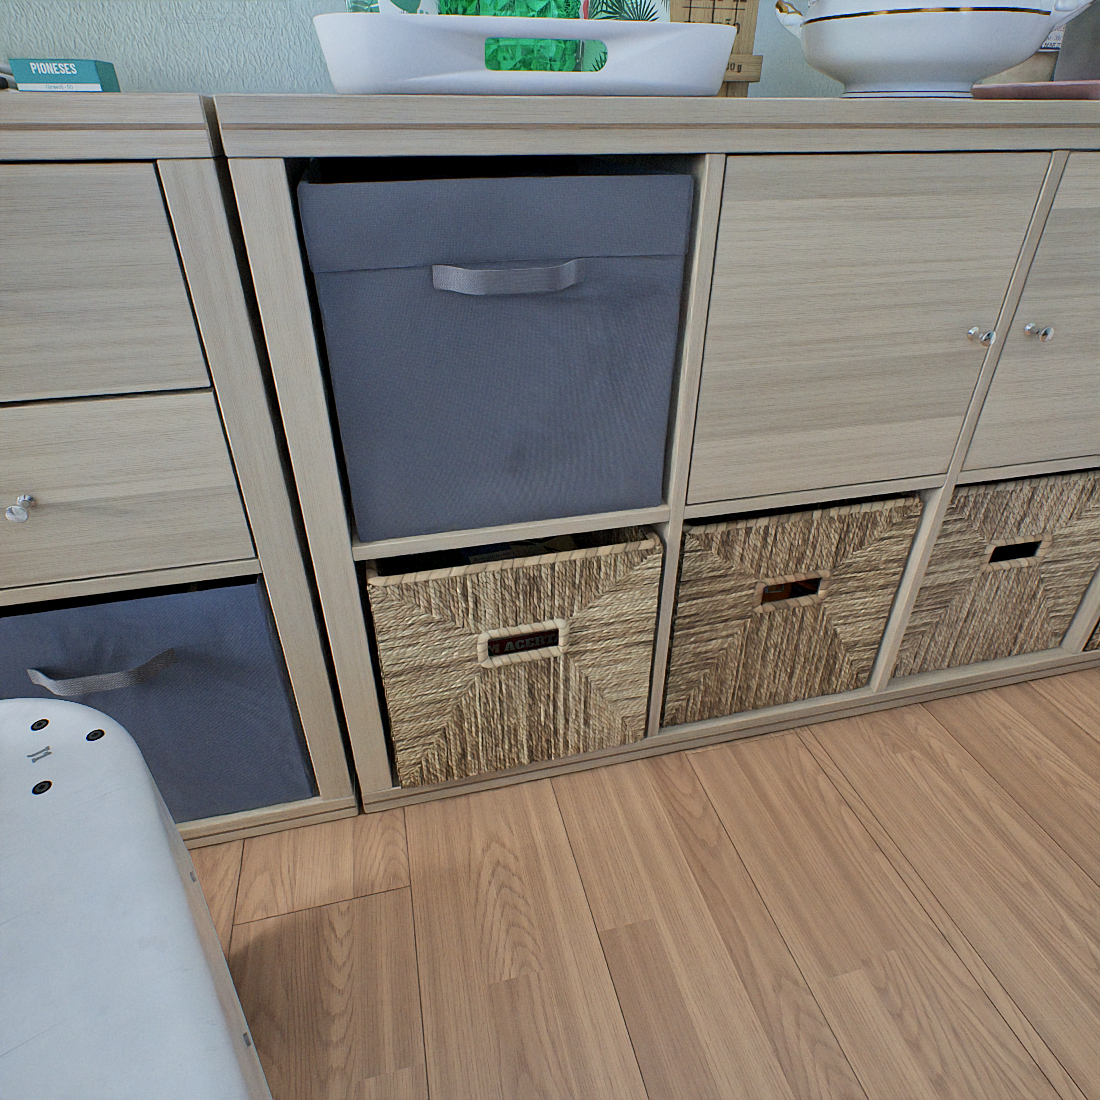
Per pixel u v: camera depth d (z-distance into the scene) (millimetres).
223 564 664
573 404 678
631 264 621
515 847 847
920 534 887
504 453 687
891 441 785
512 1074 647
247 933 757
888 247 664
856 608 935
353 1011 692
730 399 707
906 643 1007
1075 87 740
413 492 683
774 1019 687
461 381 639
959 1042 670
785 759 963
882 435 778
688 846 848
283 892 797
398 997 703
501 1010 693
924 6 613
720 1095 634
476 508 709
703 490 757
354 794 866
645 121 555
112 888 400
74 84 464
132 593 1043
